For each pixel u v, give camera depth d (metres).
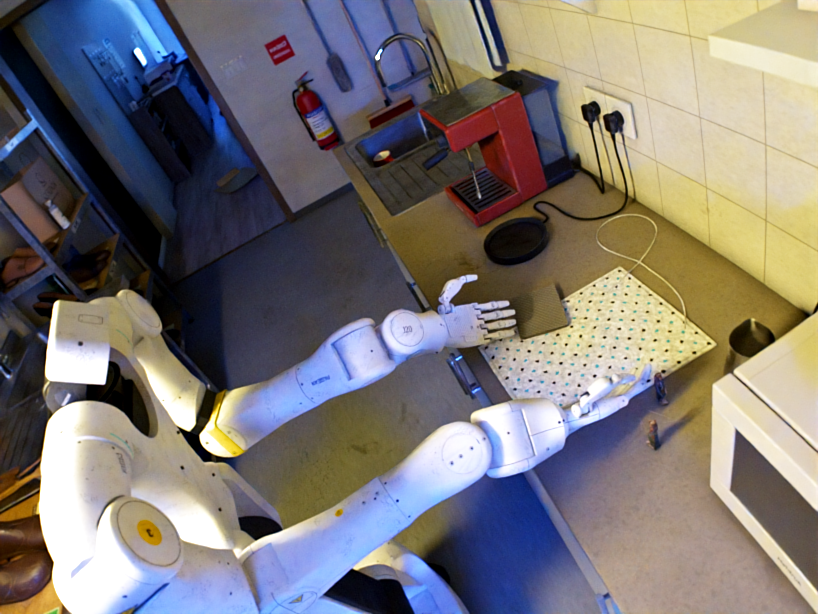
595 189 1.365
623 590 0.683
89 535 0.463
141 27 8.505
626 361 0.952
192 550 0.571
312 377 0.903
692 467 0.768
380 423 2.289
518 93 1.267
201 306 3.647
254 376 2.856
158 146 5.695
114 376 0.663
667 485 0.765
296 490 2.192
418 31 3.581
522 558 1.644
